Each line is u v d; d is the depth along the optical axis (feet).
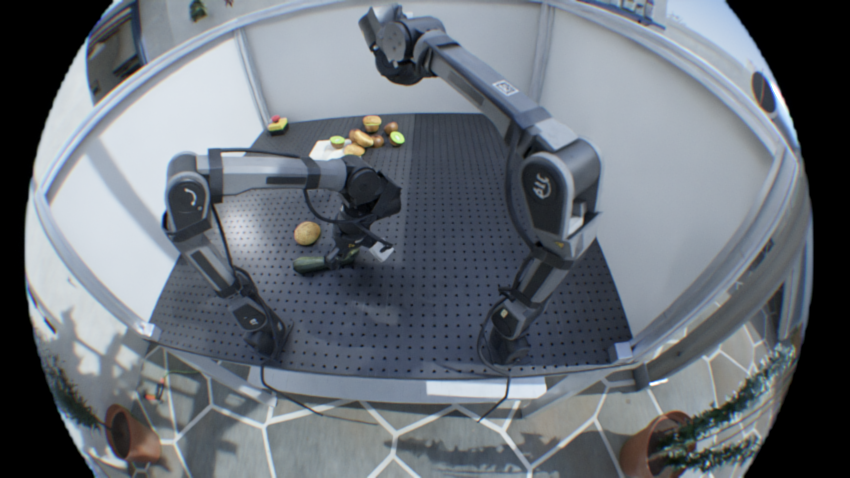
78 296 2.772
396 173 3.161
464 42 3.262
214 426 3.765
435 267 2.362
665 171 1.495
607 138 2.179
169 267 2.399
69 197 1.081
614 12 4.126
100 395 2.808
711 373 3.756
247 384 3.391
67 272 2.504
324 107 4.023
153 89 1.857
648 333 1.538
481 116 3.997
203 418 3.826
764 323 3.978
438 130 3.742
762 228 0.657
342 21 3.041
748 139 0.728
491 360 1.862
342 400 4.213
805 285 2.826
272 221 2.780
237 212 2.907
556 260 1.071
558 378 4.252
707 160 1.094
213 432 3.695
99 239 1.485
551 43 2.996
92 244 1.401
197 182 0.974
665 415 2.906
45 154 1.376
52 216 0.832
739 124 0.770
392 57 1.204
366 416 4.045
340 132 3.840
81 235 1.266
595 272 2.259
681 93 1.186
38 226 1.529
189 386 4.173
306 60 3.434
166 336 1.968
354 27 3.115
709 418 1.649
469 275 2.302
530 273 1.274
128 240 1.842
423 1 2.855
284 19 2.933
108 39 7.588
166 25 3.970
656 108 1.472
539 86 3.536
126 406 3.483
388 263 2.403
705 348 2.551
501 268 2.331
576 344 1.886
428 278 2.299
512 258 2.388
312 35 3.160
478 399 3.461
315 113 4.094
